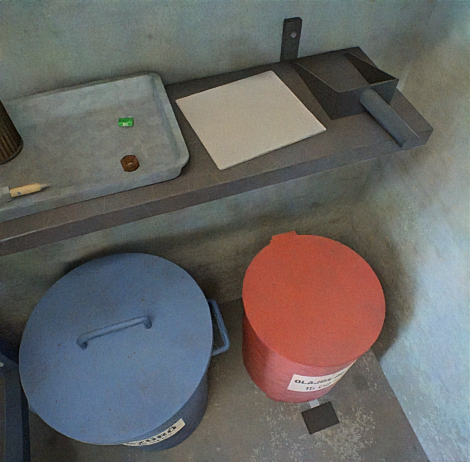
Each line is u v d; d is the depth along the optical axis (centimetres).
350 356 80.3
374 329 83.5
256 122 53.2
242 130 52.4
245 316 91.4
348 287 88.9
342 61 61.7
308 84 57.9
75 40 50.9
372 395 115.6
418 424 106.6
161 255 97.2
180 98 57.1
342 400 114.9
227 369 119.9
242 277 121.7
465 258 74.0
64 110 54.3
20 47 49.2
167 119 49.9
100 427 65.5
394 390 115.4
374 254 106.2
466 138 66.2
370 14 62.2
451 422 91.5
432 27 66.5
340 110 53.3
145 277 81.3
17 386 97.8
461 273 76.1
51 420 66.0
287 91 56.9
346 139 52.2
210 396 115.6
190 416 89.2
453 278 78.7
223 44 58.3
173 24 53.5
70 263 87.8
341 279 90.1
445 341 86.3
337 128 53.4
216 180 48.2
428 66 70.0
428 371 95.7
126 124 53.0
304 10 58.1
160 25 53.1
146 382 69.7
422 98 73.8
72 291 79.6
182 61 58.3
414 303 94.2
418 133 53.1
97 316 76.6
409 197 85.5
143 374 70.5
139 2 49.8
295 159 50.2
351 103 53.0
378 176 94.7
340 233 119.6
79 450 107.3
